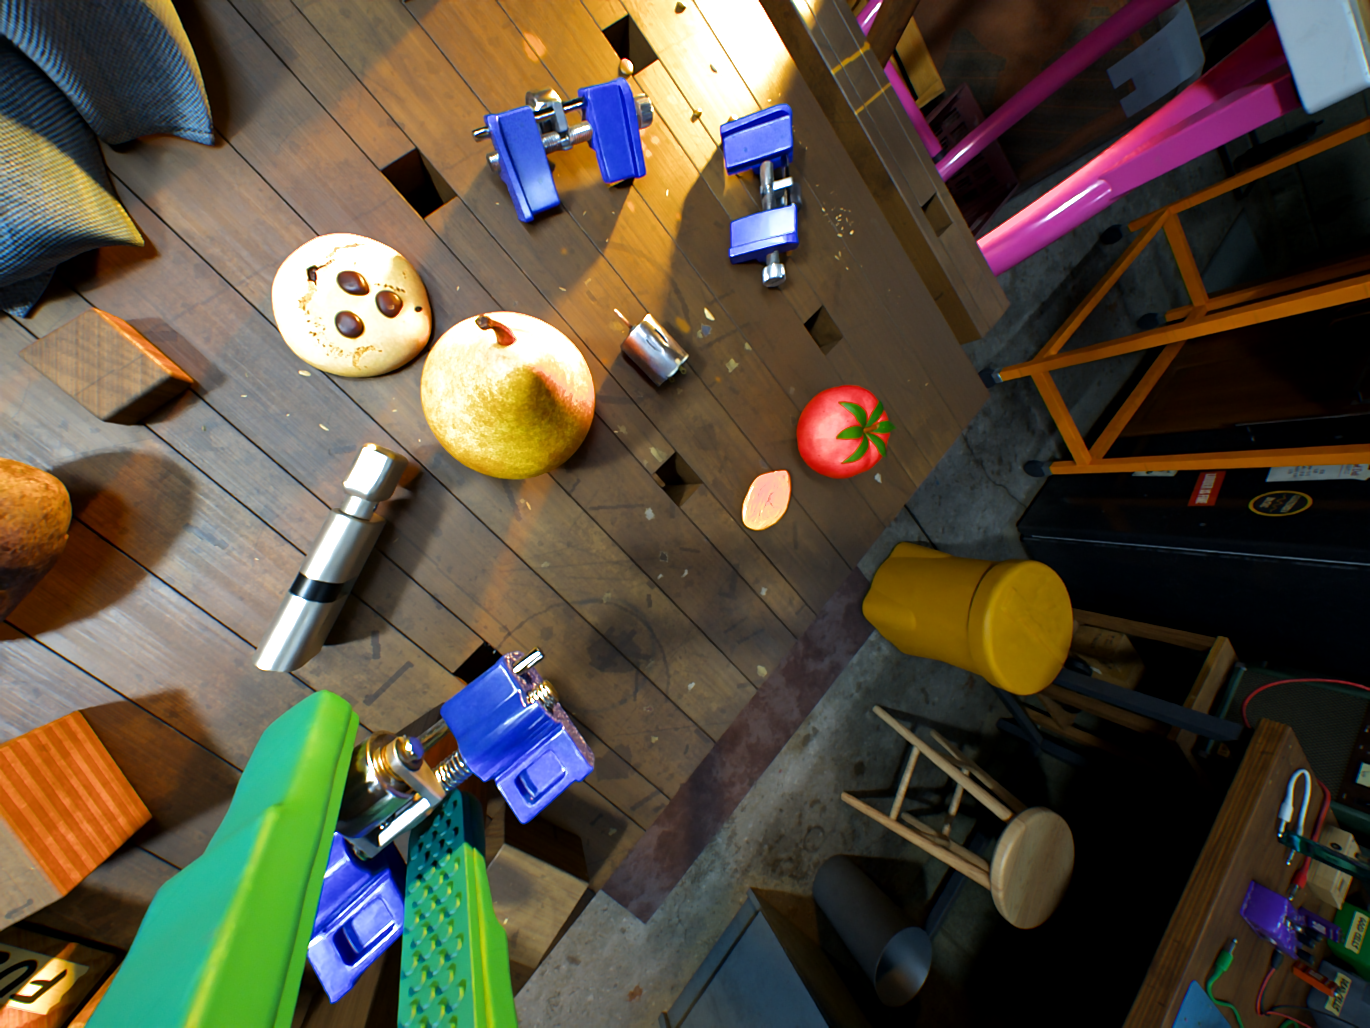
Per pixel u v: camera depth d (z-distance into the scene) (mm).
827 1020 975
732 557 268
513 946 199
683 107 251
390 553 206
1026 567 1098
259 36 186
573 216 231
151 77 163
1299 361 1398
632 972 1183
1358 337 1335
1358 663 1123
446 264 211
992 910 1351
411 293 196
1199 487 1281
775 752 1322
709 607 263
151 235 175
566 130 213
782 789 1337
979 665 1092
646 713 251
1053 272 1724
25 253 151
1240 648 1326
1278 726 819
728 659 269
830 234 288
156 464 177
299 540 194
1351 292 869
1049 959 1208
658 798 254
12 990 151
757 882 1313
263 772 83
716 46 257
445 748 188
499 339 131
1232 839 761
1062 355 1329
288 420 191
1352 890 926
